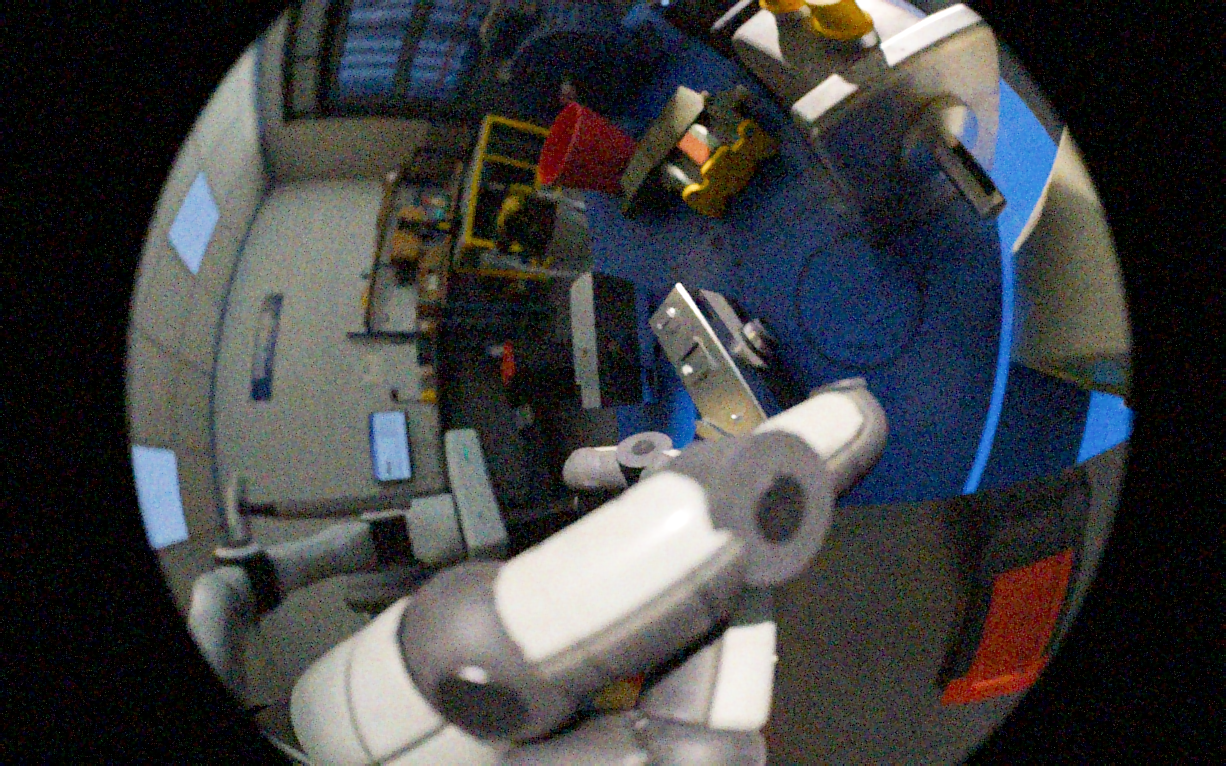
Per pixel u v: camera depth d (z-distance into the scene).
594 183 0.302
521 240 1.090
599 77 0.246
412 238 1.962
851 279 0.152
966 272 0.090
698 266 0.253
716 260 0.237
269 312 1.215
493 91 1.668
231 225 0.662
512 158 2.320
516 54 0.194
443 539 0.477
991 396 0.083
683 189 0.204
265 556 0.149
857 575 0.665
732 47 0.091
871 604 0.600
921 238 0.110
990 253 0.073
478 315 2.473
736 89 0.158
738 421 0.149
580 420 2.027
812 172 0.158
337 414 1.583
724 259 0.231
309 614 0.927
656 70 0.264
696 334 0.170
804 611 0.793
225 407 0.839
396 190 1.999
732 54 0.097
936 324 0.111
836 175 0.080
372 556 0.368
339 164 1.511
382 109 1.298
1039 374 0.053
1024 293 0.051
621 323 0.272
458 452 0.576
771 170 0.184
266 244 1.146
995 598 0.115
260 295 1.146
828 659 0.662
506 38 0.194
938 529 0.479
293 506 0.402
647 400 0.283
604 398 0.251
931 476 0.113
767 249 0.199
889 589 0.564
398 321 1.996
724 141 0.177
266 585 0.123
